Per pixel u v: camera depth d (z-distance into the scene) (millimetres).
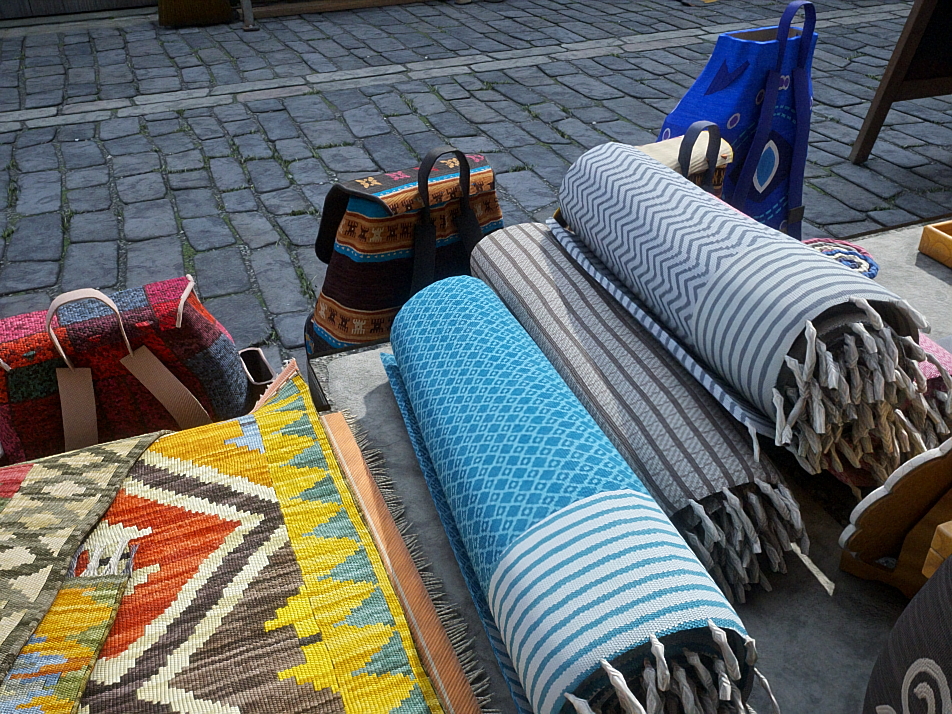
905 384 619
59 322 949
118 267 1748
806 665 609
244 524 722
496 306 840
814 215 1882
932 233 1113
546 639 517
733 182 1426
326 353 971
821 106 2524
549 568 548
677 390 715
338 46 3243
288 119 2520
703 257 713
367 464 807
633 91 2677
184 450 805
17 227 1916
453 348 781
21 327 948
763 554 697
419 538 722
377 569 678
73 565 678
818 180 2050
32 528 707
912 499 597
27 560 676
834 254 1103
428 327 824
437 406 738
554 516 578
